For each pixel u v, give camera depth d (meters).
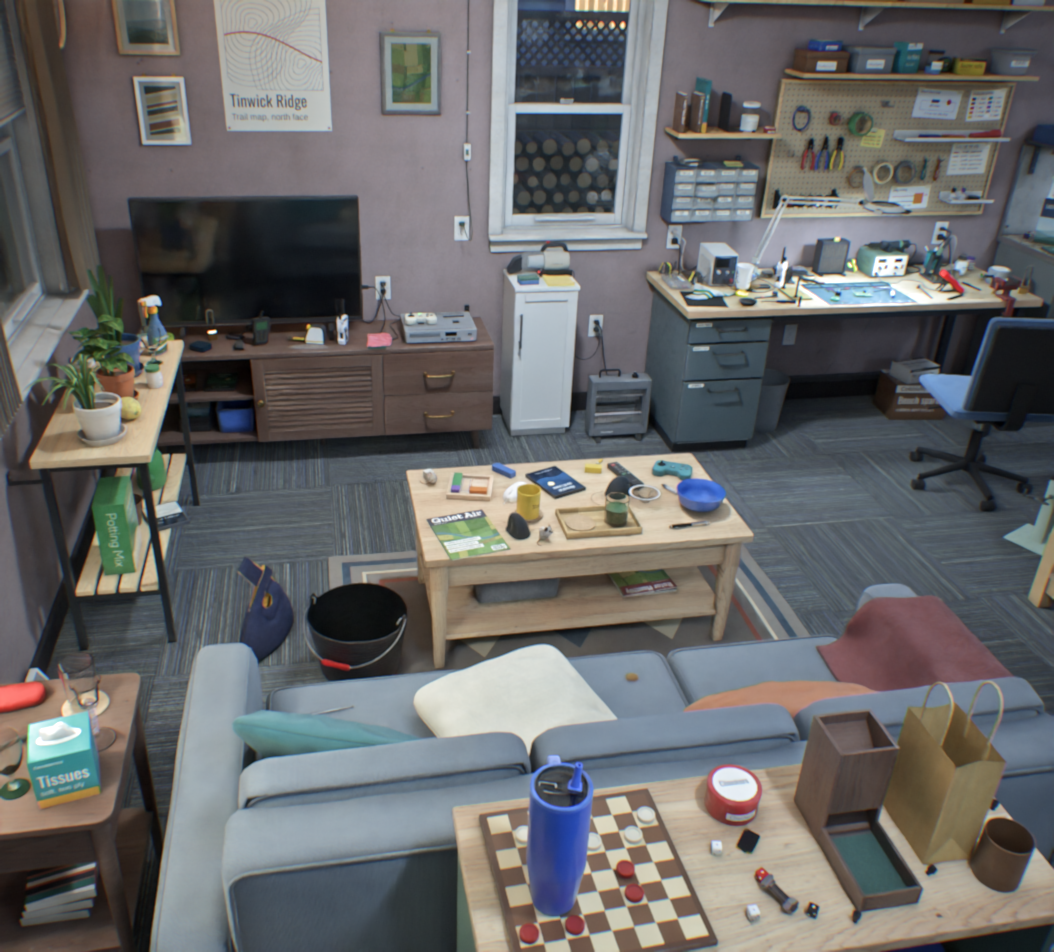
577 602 3.403
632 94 4.526
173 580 3.673
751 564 3.888
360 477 4.425
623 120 4.570
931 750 1.478
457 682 2.392
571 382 4.731
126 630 3.395
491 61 4.256
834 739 1.539
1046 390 4.047
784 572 3.848
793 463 4.685
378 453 4.640
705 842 1.545
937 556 3.988
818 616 3.596
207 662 2.348
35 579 3.174
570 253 4.742
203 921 1.729
